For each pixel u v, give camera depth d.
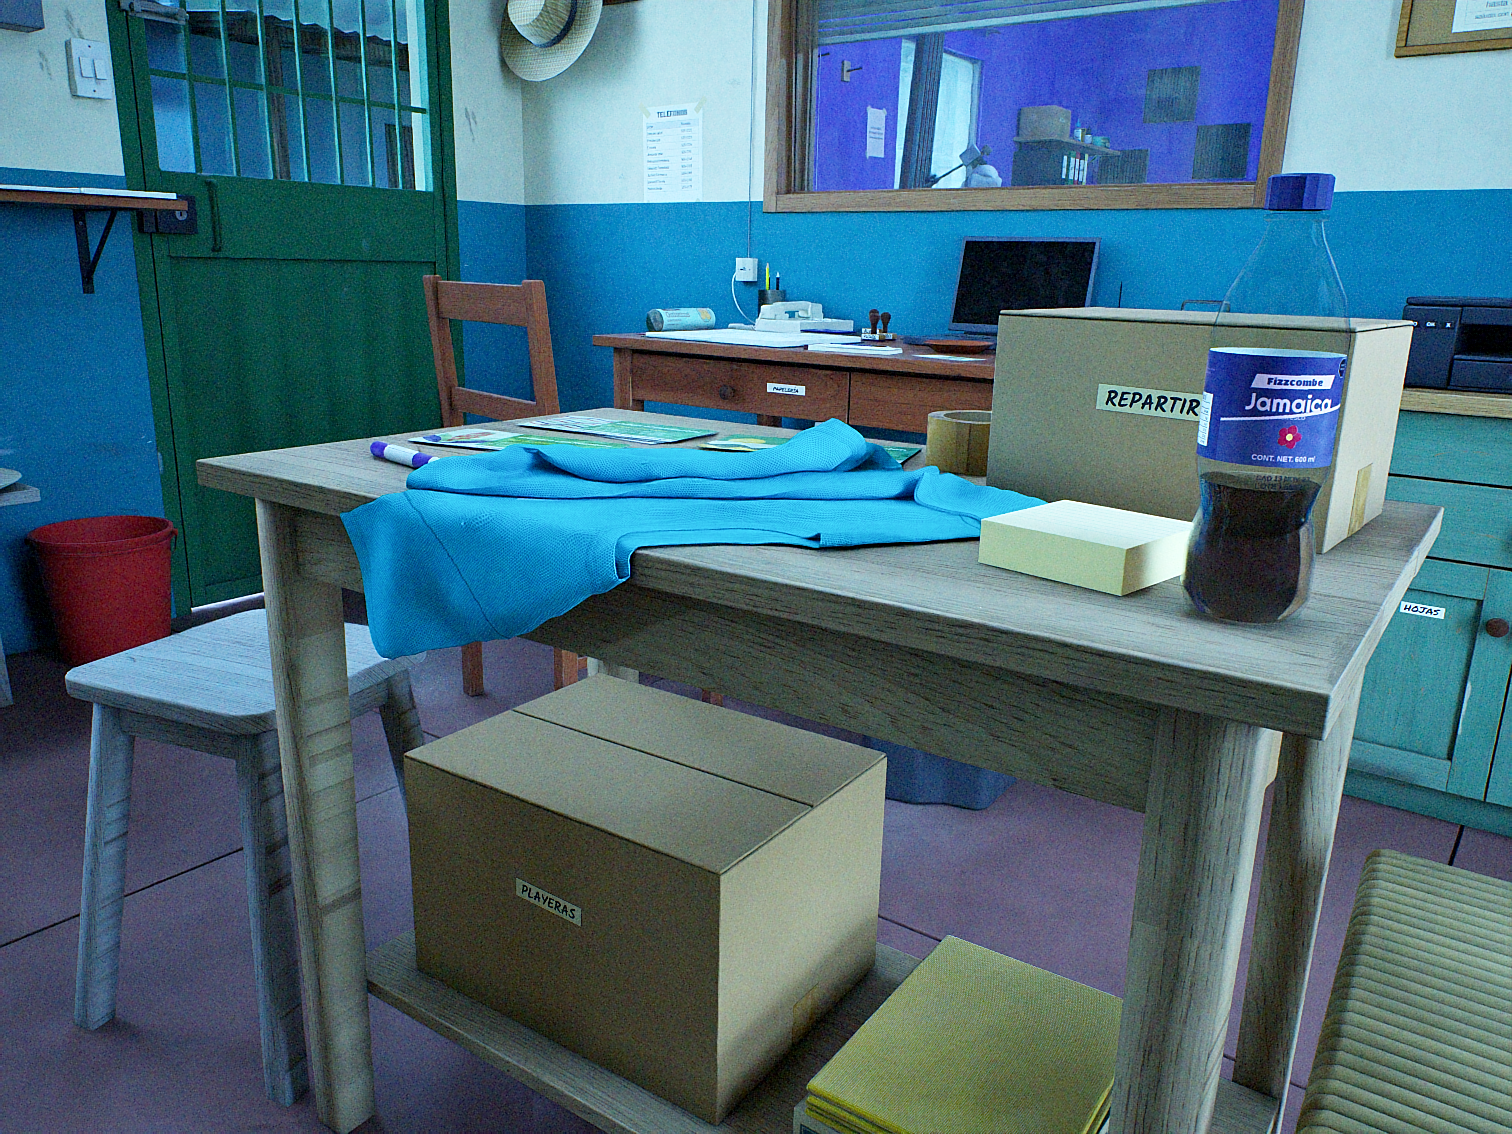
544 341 1.958
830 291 2.991
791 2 2.926
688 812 1.051
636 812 1.049
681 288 3.289
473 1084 1.302
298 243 3.025
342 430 3.252
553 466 0.945
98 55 2.530
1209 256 2.414
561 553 0.776
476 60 3.370
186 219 2.749
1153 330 0.828
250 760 1.220
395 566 0.879
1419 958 0.809
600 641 0.844
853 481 0.941
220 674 1.293
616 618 0.830
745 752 1.183
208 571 3.001
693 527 0.808
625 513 0.823
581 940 1.066
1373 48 2.168
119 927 1.377
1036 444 0.902
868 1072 0.968
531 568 0.791
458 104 3.347
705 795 1.085
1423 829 1.961
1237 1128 1.028
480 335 3.556
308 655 1.077
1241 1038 1.077
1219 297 2.418
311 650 1.079
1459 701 1.909
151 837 1.833
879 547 0.776
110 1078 1.298
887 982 1.226
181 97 8.735
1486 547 1.835
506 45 3.395
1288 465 0.587
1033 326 0.885
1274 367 0.577
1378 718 1.989
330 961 1.163
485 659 2.682
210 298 2.883
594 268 3.478
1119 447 0.860
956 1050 0.998
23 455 2.583
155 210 2.538
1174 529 0.717
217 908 1.639
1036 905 1.697
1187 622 0.625
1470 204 2.122
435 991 1.193
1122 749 0.627
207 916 1.619
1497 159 2.086
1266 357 0.578
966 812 1.983
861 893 1.193
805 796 1.088
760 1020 1.051
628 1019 1.052
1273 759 2.102
